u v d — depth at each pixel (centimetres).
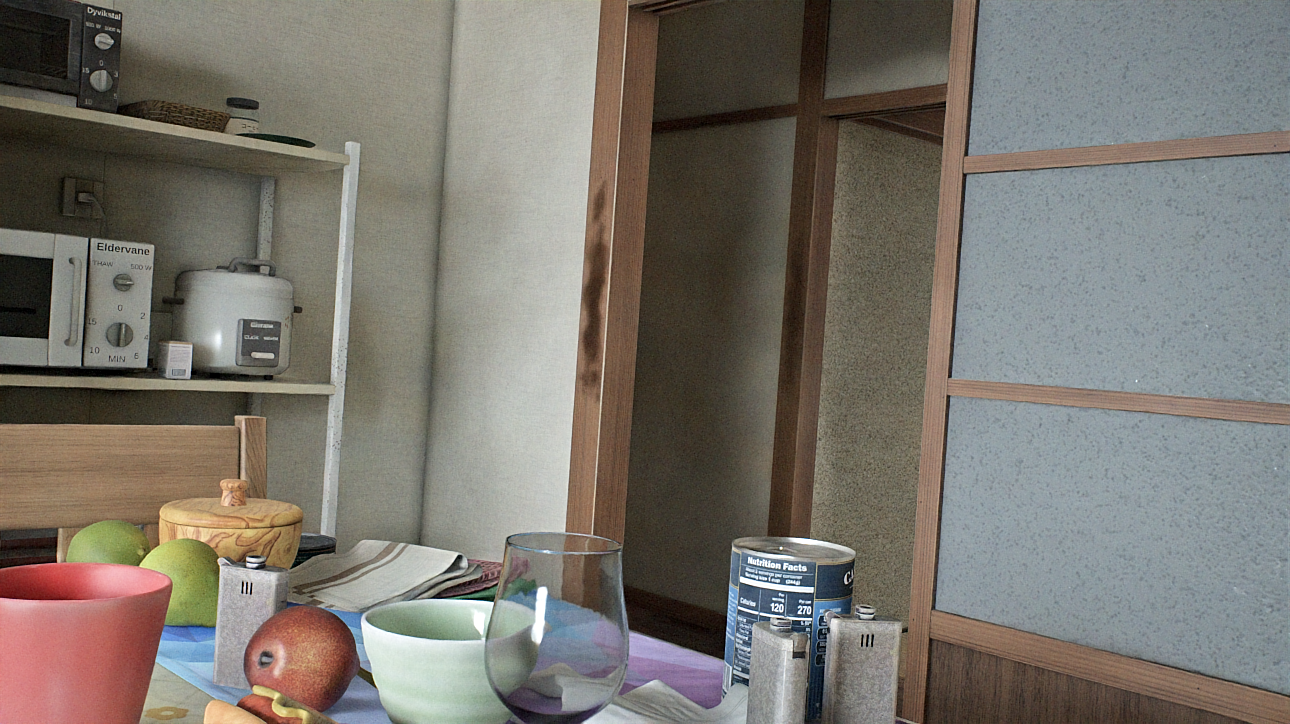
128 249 238.9
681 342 436.8
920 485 218.9
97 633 65.3
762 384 407.6
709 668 96.2
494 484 311.2
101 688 66.1
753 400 410.3
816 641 83.3
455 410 325.4
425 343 333.0
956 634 212.4
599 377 282.4
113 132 242.0
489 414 314.0
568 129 294.5
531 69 306.4
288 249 304.8
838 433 410.0
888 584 434.0
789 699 72.6
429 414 334.6
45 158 266.0
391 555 119.1
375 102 318.6
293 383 260.5
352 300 317.5
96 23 238.3
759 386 408.5
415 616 76.8
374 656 69.6
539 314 300.1
